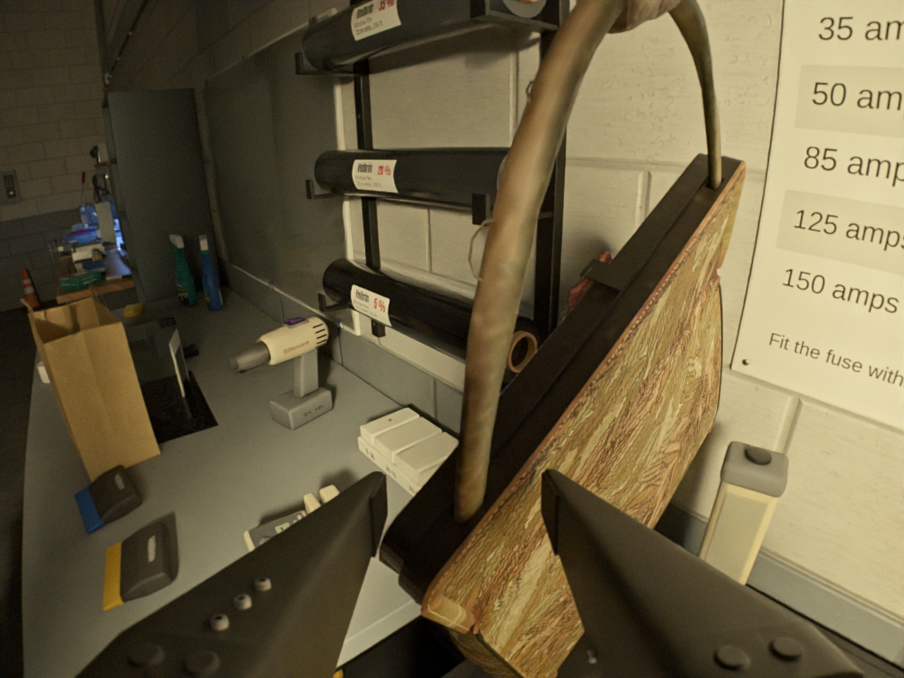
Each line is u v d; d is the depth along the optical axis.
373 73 0.856
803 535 0.474
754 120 0.416
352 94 0.927
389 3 0.589
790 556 0.490
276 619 0.070
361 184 0.766
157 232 1.866
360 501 0.128
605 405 0.184
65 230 4.211
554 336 0.170
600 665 0.087
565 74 0.084
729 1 0.396
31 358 3.602
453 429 0.959
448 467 0.148
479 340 0.104
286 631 0.069
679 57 0.452
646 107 0.496
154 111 1.720
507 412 0.155
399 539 0.137
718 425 0.529
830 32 0.338
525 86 0.611
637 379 0.201
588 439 0.184
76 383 0.769
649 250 0.182
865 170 0.351
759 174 0.428
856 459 0.416
